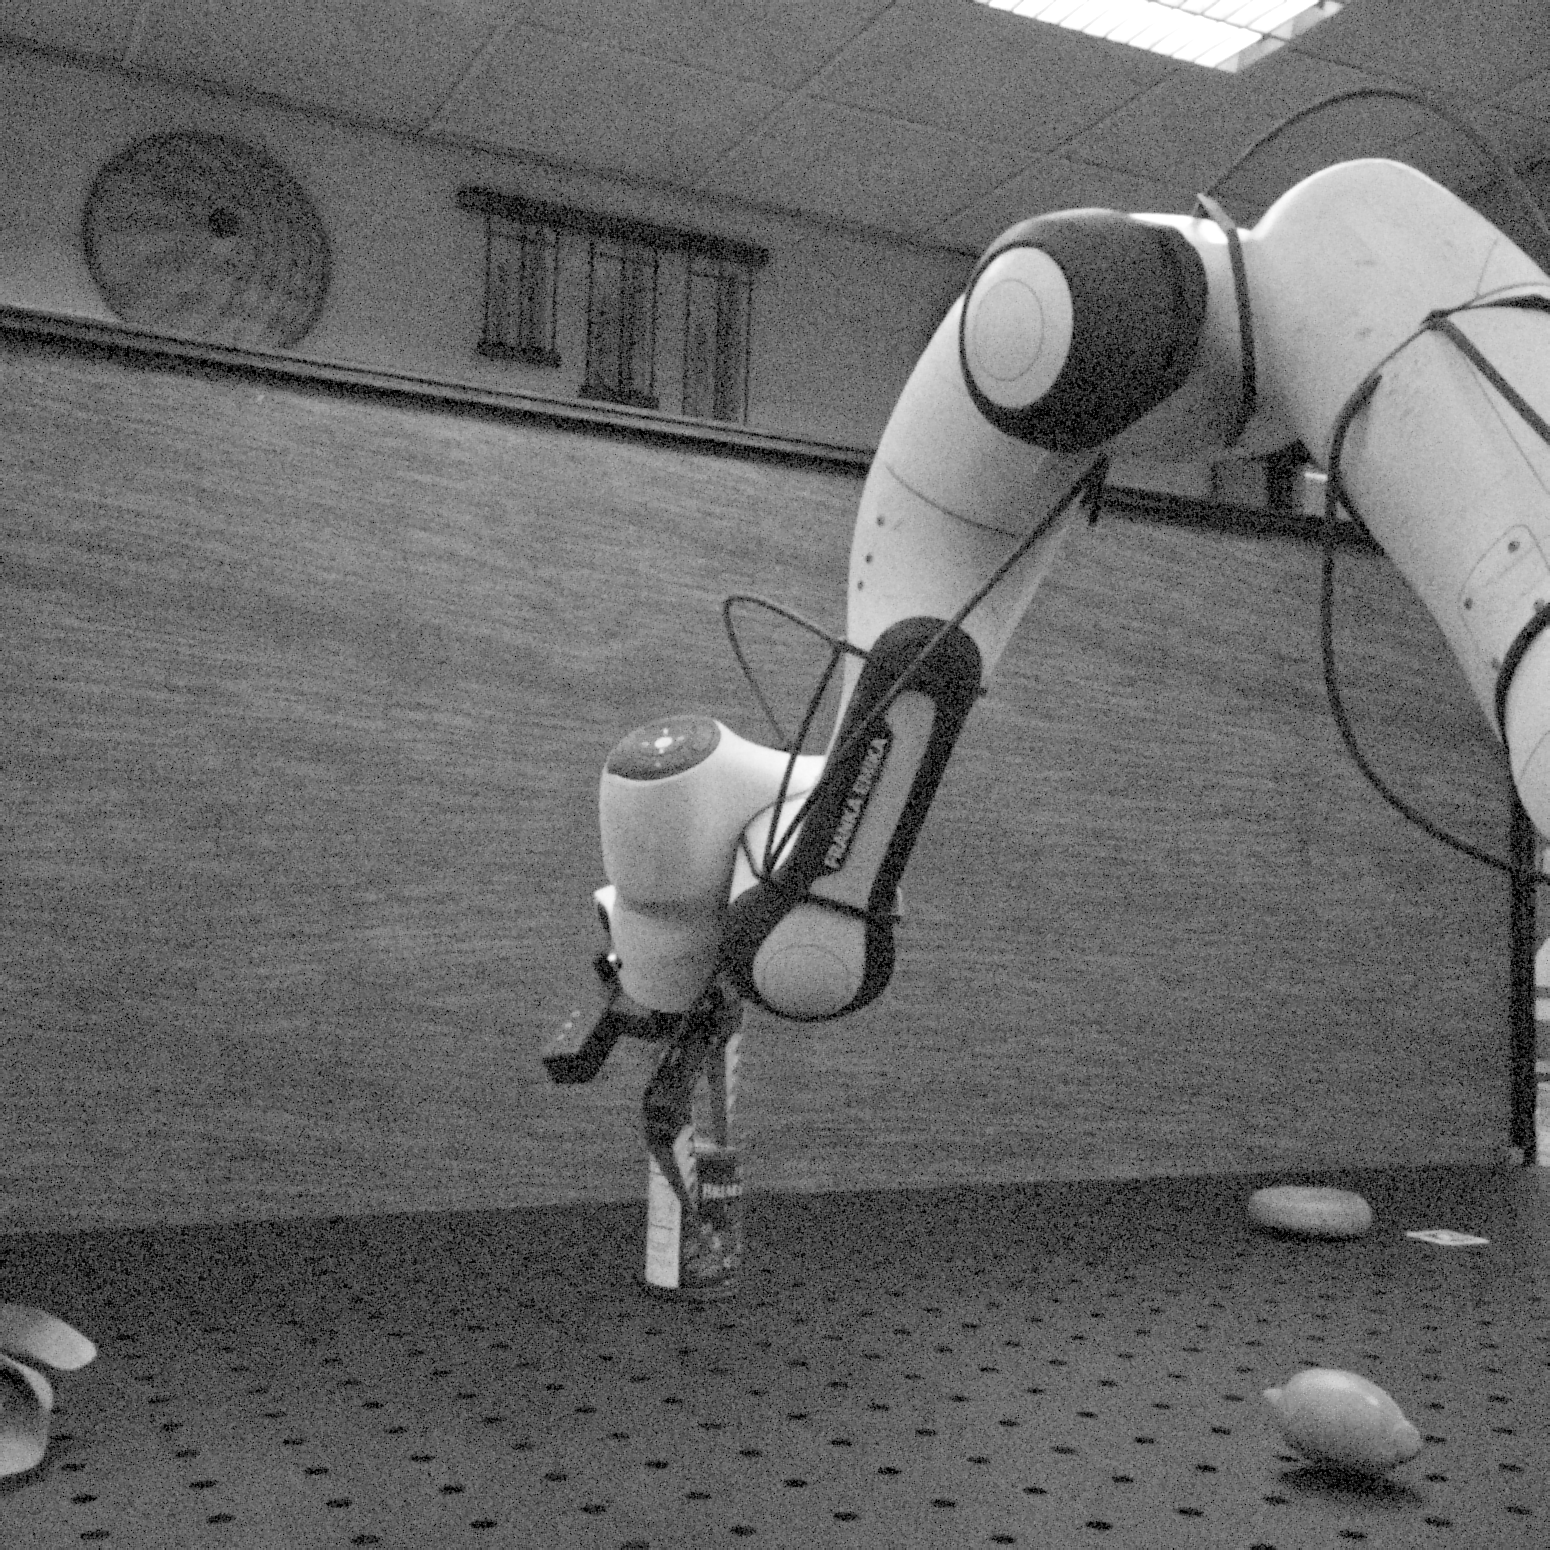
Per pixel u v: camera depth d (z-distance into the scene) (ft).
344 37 11.374
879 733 3.112
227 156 12.000
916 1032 5.905
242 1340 3.642
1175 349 2.515
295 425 5.110
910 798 3.163
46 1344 3.023
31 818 4.755
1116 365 2.517
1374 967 6.795
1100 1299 4.265
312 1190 5.025
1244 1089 6.494
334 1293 4.083
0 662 4.741
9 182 11.567
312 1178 5.026
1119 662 6.344
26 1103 4.717
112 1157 4.802
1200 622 6.513
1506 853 7.126
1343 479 2.416
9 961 4.715
